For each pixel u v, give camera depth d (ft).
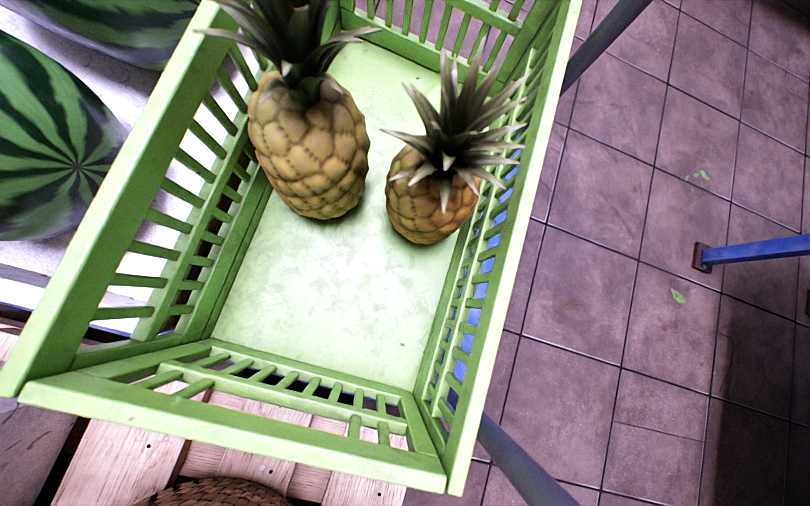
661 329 2.132
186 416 0.477
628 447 1.961
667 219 2.270
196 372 0.657
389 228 1.116
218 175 0.735
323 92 0.641
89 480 1.007
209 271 0.839
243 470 1.101
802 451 2.256
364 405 1.393
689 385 2.121
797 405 2.303
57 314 0.458
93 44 0.757
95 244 0.481
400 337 1.073
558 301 1.992
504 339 1.879
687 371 2.132
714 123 2.505
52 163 0.605
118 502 1.015
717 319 2.248
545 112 0.689
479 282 0.773
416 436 0.679
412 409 0.859
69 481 0.996
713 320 2.239
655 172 2.305
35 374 0.455
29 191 0.594
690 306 2.211
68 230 0.733
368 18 1.099
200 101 0.597
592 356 1.985
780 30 2.850
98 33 0.715
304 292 1.026
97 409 0.450
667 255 2.221
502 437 0.699
